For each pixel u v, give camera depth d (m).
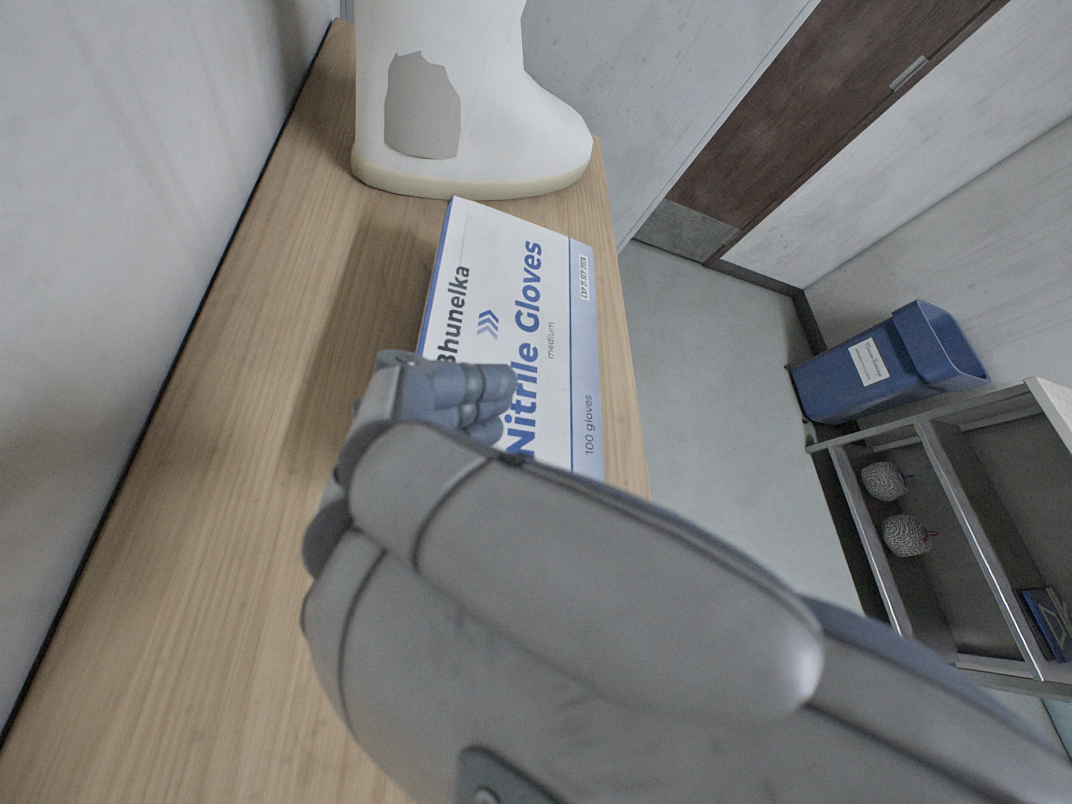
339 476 0.059
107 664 0.167
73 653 0.165
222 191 0.252
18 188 0.125
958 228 1.741
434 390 0.094
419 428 0.058
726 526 1.470
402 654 0.051
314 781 0.177
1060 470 1.377
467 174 0.346
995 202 1.642
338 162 0.331
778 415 1.886
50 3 0.126
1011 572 1.300
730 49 0.481
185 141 0.206
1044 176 1.523
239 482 0.212
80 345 0.160
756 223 1.910
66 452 0.162
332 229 0.301
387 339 0.281
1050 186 1.504
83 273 0.156
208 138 0.226
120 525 0.186
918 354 1.542
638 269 1.925
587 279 0.297
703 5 0.443
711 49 0.481
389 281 0.302
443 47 0.244
